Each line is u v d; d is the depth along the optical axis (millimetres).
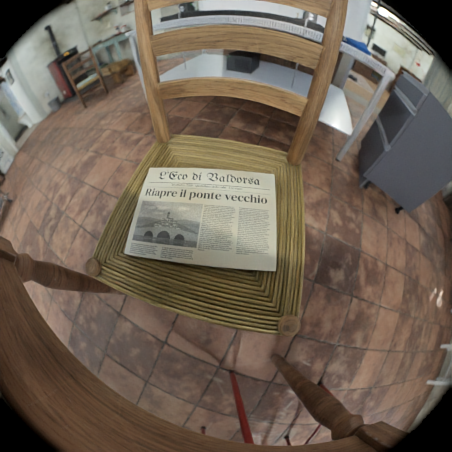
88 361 551
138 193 365
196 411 495
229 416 485
